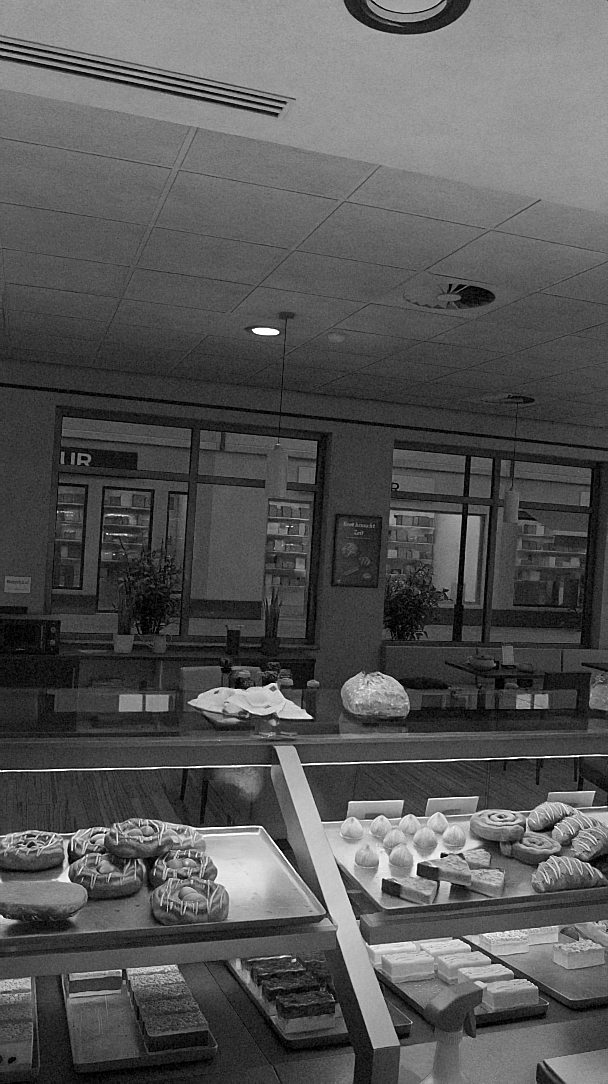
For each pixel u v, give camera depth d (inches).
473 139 92.36
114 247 152.85
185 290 178.32
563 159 95.62
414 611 396.64
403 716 72.27
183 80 83.58
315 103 86.73
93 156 114.58
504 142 92.54
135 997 59.93
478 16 70.23
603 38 71.99
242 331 212.91
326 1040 55.95
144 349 241.66
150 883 52.00
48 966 43.59
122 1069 52.25
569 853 61.50
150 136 107.65
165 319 204.67
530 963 72.14
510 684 311.26
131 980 62.76
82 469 281.69
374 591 308.38
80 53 79.34
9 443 268.32
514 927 52.22
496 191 118.08
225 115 90.45
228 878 53.54
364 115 88.62
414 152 96.50
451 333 201.06
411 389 279.78
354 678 74.87
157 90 85.83
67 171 120.07
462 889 53.99
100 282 175.93
